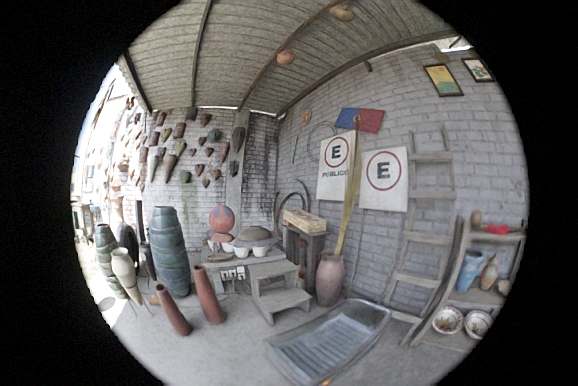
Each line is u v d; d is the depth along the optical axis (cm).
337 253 118.5
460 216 55.7
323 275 117.9
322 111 190.9
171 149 181.5
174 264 85.5
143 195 148.7
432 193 69.3
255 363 43.2
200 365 22.4
